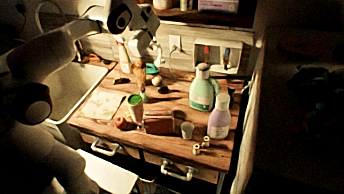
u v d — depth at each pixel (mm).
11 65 568
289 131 565
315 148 523
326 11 919
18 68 568
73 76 1755
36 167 2021
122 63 1404
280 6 972
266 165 504
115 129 1111
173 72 1412
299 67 673
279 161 508
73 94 1886
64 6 1451
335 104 566
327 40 849
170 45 1318
